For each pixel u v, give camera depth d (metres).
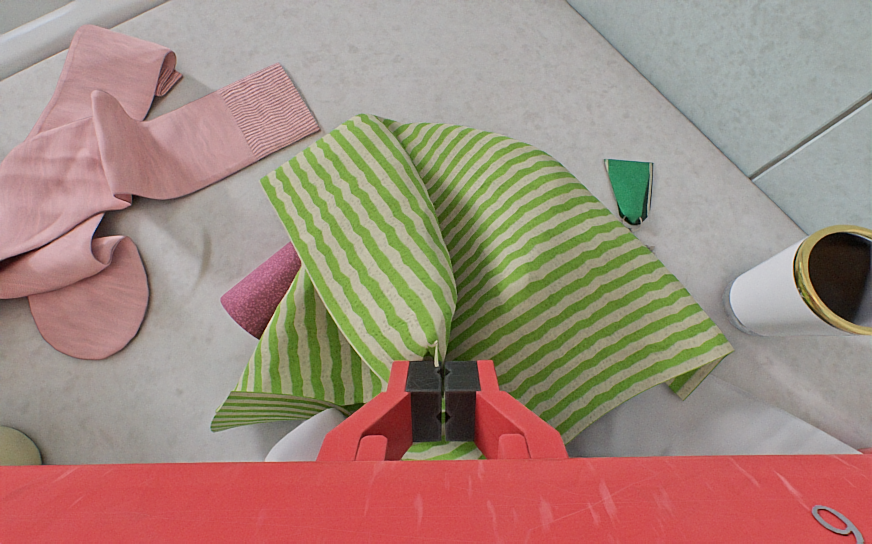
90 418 0.198
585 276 0.183
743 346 0.213
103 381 0.203
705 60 0.223
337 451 0.079
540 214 0.190
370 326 0.140
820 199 0.216
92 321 0.207
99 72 0.244
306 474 0.065
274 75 0.251
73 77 0.244
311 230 0.180
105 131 0.210
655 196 0.236
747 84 0.213
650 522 0.057
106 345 0.205
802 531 0.056
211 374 0.205
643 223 0.231
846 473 0.066
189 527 0.056
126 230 0.225
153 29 0.262
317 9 0.269
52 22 0.262
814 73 0.186
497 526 0.057
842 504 0.060
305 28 0.264
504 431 0.092
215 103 0.245
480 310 0.179
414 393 0.101
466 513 0.058
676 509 0.059
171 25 0.263
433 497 0.061
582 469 0.067
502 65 0.259
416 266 0.147
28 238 0.210
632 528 0.056
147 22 0.263
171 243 0.223
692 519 0.058
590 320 0.183
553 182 0.200
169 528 0.056
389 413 0.093
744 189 0.238
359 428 0.086
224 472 0.066
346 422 0.088
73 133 0.235
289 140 0.240
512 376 0.175
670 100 0.256
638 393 0.186
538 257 0.177
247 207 0.230
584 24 0.269
